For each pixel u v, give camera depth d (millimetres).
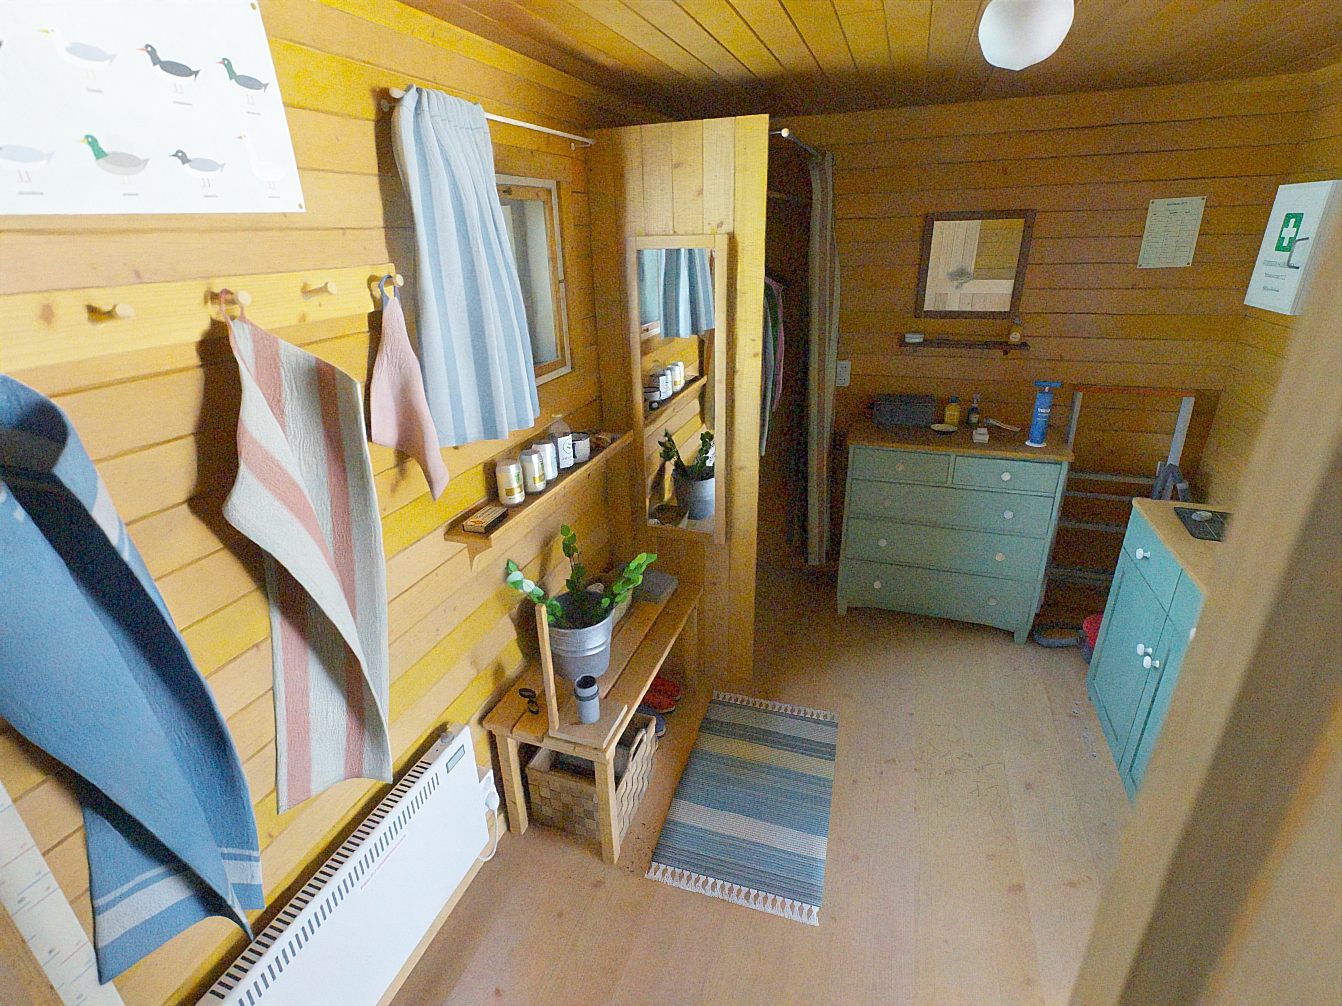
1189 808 259
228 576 1051
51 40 767
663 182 1963
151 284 884
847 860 1838
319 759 1256
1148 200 2378
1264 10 1428
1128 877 303
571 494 2176
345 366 1230
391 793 1419
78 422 835
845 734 2291
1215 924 274
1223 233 2342
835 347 2681
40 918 851
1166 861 272
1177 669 1727
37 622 729
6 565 706
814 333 2572
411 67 1308
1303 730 233
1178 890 273
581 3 1252
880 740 2260
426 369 1332
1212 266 2386
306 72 1088
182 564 979
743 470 2223
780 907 1717
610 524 2497
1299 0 1367
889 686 2522
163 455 937
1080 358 2636
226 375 1013
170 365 933
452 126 1309
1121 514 2798
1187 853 265
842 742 2256
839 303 2619
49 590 740
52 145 778
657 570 2501
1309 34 1635
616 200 2032
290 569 1005
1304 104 2150
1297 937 182
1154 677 1840
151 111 875
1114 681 2150
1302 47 1766
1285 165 2219
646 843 1907
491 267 1425
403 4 1225
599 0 1238
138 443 904
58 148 784
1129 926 298
